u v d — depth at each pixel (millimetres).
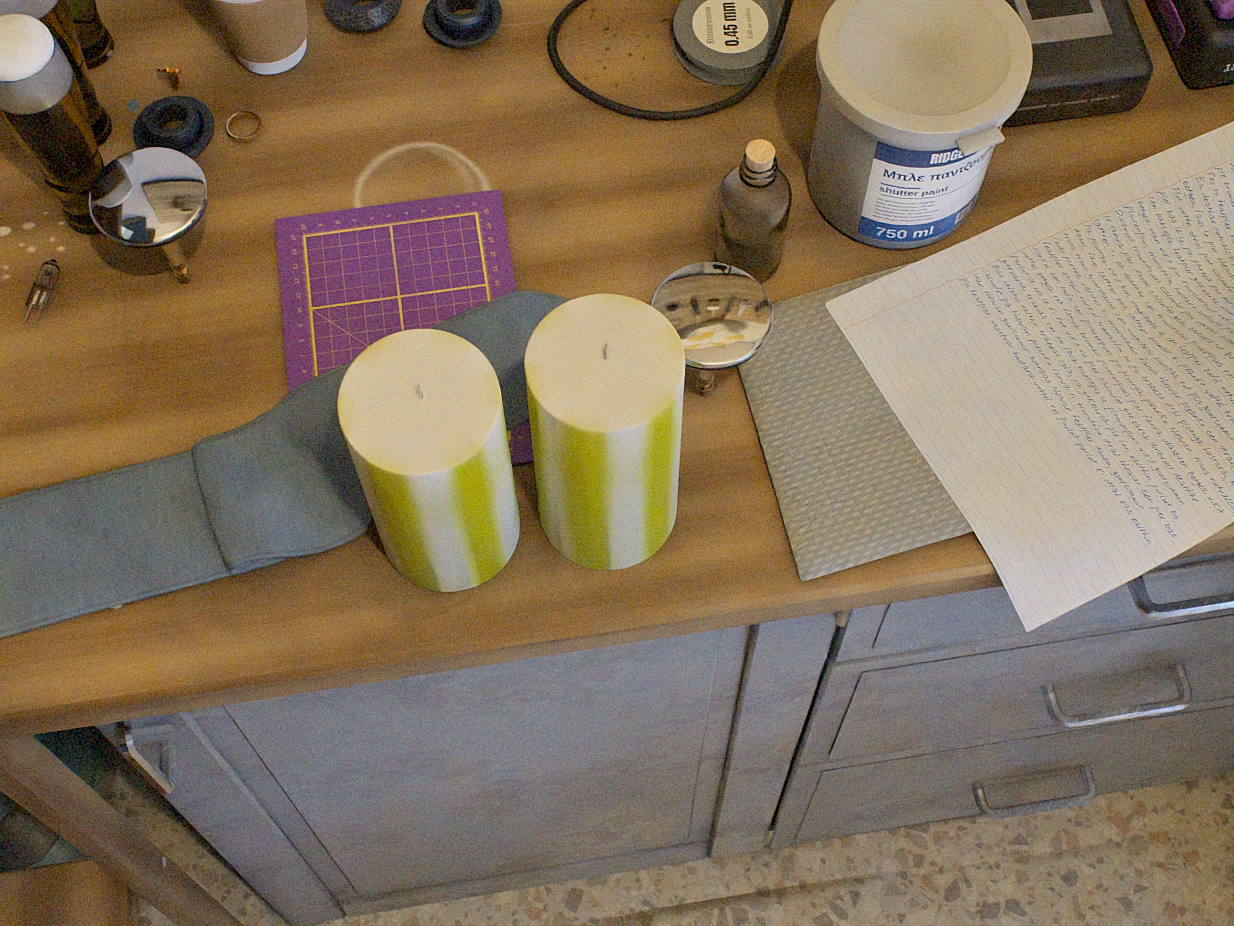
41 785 889
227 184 943
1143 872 1611
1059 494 844
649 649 993
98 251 922
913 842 1625
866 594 832
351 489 834
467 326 891
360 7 975
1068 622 1068
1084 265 911
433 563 786
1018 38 840
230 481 840
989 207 933
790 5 925
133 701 803
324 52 988
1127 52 933
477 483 717
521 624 818
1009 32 842
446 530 747
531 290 909
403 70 981
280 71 976
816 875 1611
